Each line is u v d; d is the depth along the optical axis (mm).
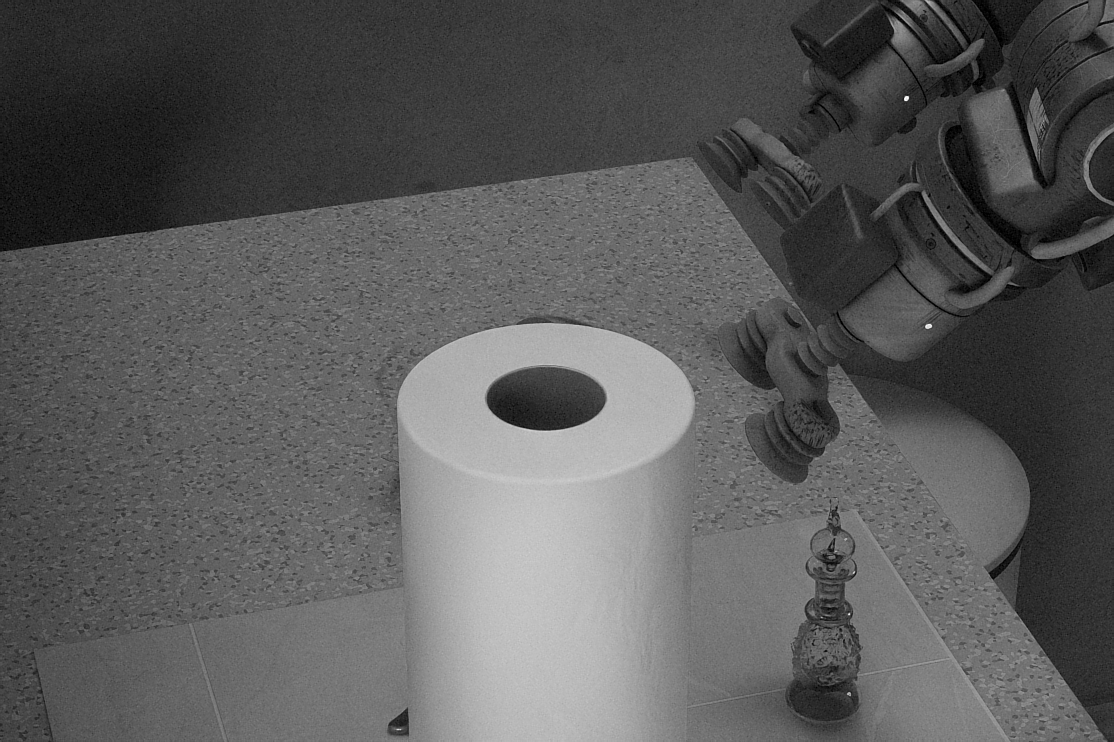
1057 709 1176
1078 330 2212
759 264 1491
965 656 1207
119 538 1282
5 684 1192
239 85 1906
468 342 987
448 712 981
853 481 1319
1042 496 2289
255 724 1167
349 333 1432
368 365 1406
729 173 1390
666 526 948
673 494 945
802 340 1120
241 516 1296
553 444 933
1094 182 1004
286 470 1328
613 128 2003
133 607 1238
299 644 1213
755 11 1987
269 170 1944
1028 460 2266
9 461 1335
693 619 1227
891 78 1345
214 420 1364
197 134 1915
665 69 1991
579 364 975
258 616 1230
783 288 1469
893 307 1060
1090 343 2222
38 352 1418
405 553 974
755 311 1133
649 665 971
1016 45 1037
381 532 1285
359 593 1246
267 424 1361
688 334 1431
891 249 1047
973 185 1033
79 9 1846
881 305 1061
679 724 1007
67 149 1894
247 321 1443
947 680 1191
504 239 1514
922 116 2071
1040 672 1197
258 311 1451
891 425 2007
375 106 1942
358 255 1500
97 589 1249
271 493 1312
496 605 944
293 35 1898
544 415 984
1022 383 2224
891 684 1189
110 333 1433
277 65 1906
